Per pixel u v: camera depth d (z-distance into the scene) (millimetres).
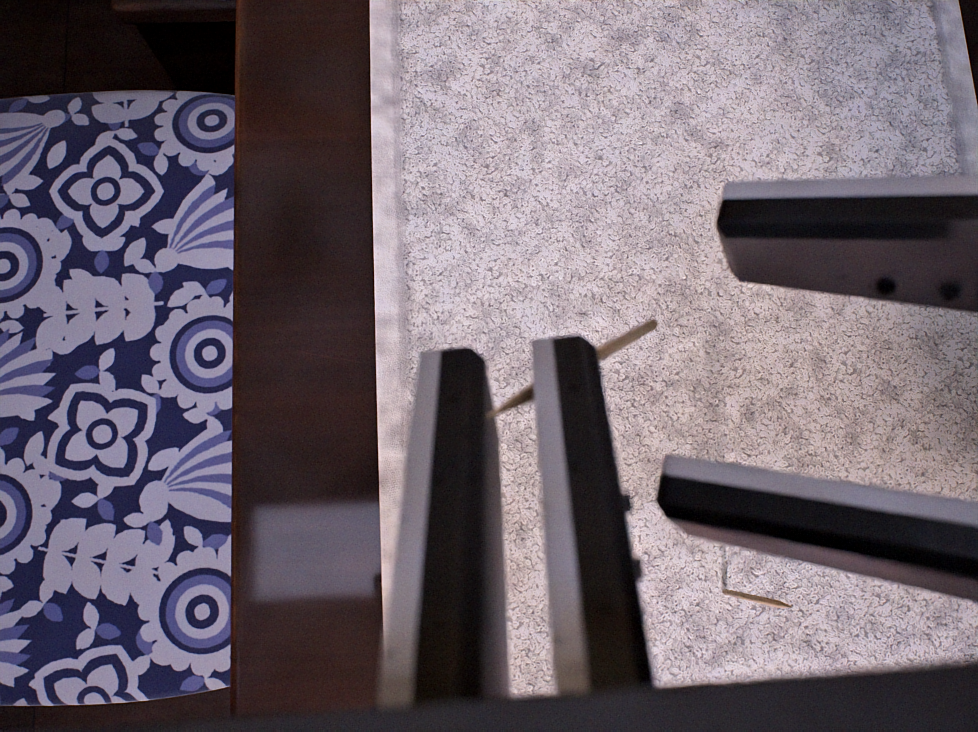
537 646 304
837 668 306
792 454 320
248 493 314
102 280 548
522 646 304
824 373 327
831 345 329
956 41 356
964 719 56
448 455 99
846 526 108
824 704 58
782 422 323
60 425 530
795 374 326
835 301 332
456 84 344
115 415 532
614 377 324
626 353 325
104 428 530
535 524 312
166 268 552
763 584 311
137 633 509
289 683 302
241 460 317
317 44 349
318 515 314
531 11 351
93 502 521
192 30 713
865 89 350
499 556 107
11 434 528
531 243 332
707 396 323
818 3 357
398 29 348
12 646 506
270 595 308
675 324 328
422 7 350
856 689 58
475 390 111
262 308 328
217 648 513
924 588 122
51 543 516
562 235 333
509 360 323
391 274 328
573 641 76
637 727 58
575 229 334
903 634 309
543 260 331
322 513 314
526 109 343
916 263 124
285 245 333
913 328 331
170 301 547
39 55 1096
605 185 338
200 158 565
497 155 339
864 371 328
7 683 507
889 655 308
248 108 343
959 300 131
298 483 316
